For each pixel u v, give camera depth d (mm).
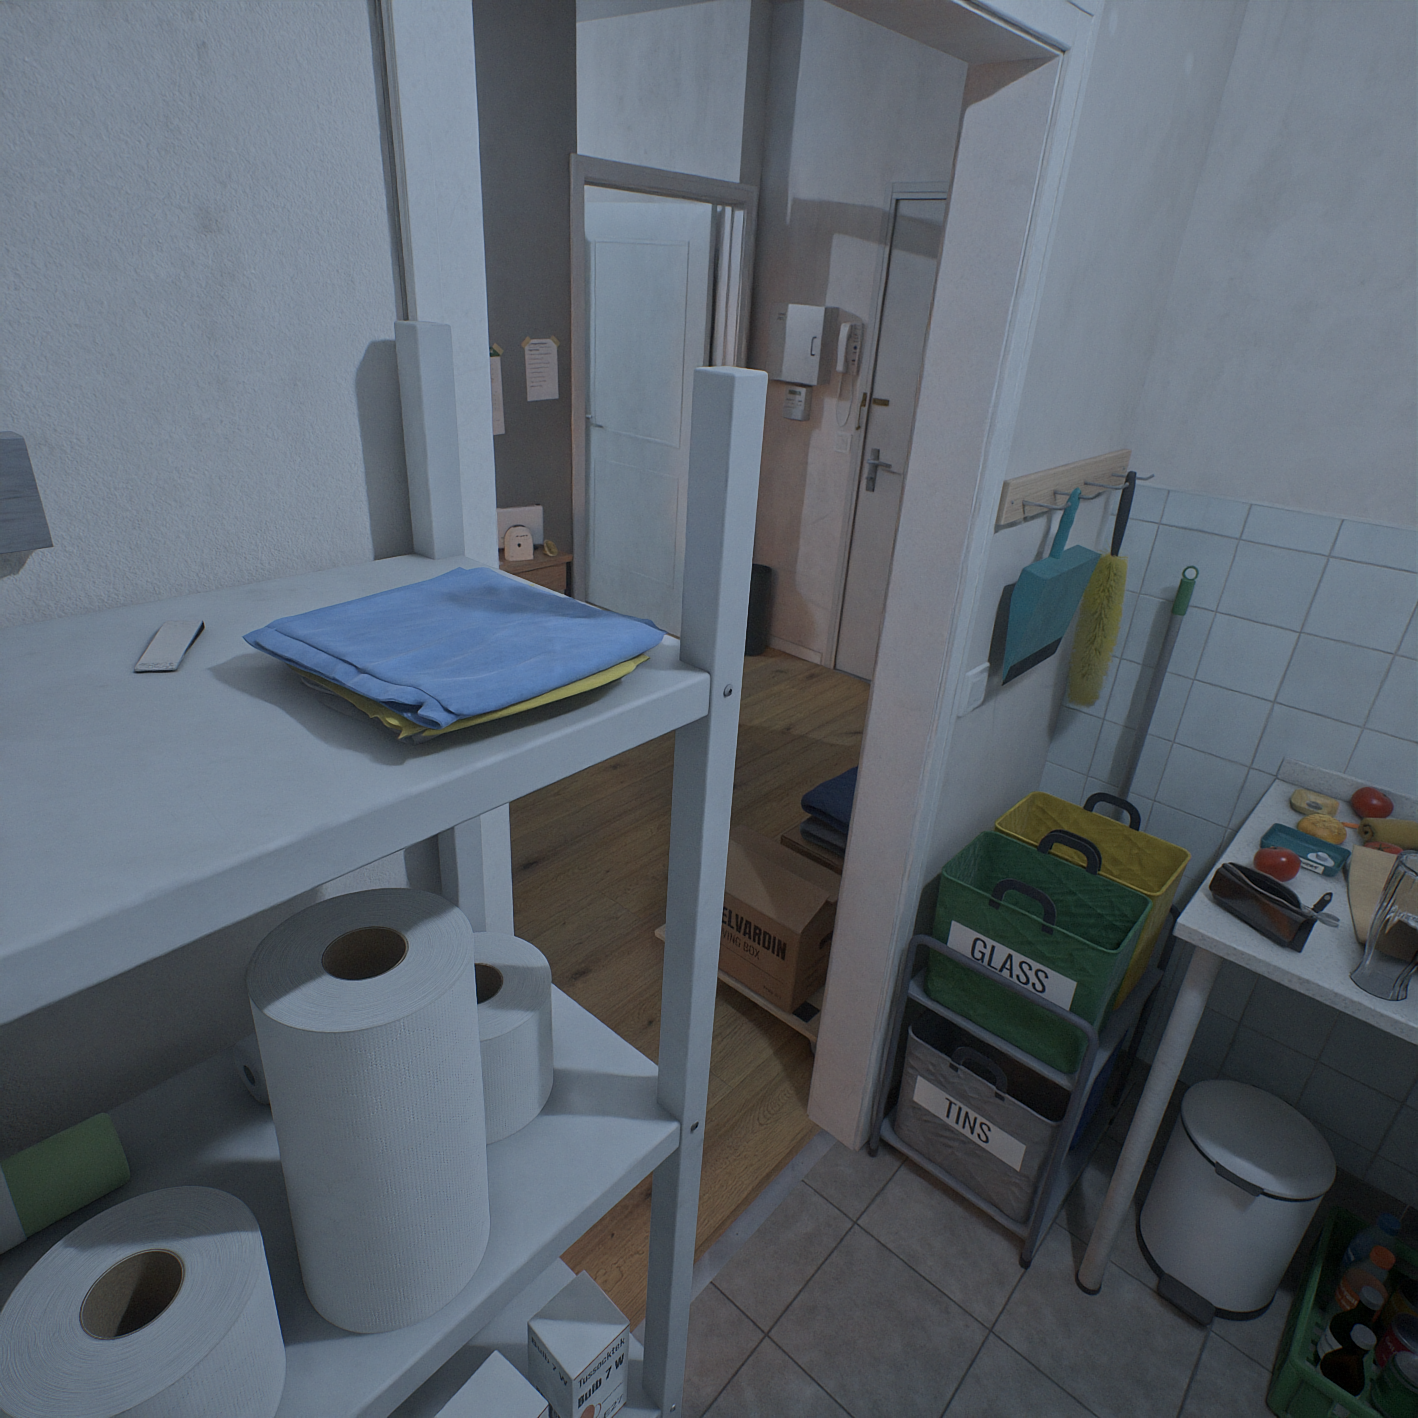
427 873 827
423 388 621
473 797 409
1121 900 1722
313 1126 459
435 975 467
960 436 1402
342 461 641
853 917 1845
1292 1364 1584
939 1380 1645
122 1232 475
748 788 3470
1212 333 1729
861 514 4226
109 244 505
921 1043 1877
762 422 471
